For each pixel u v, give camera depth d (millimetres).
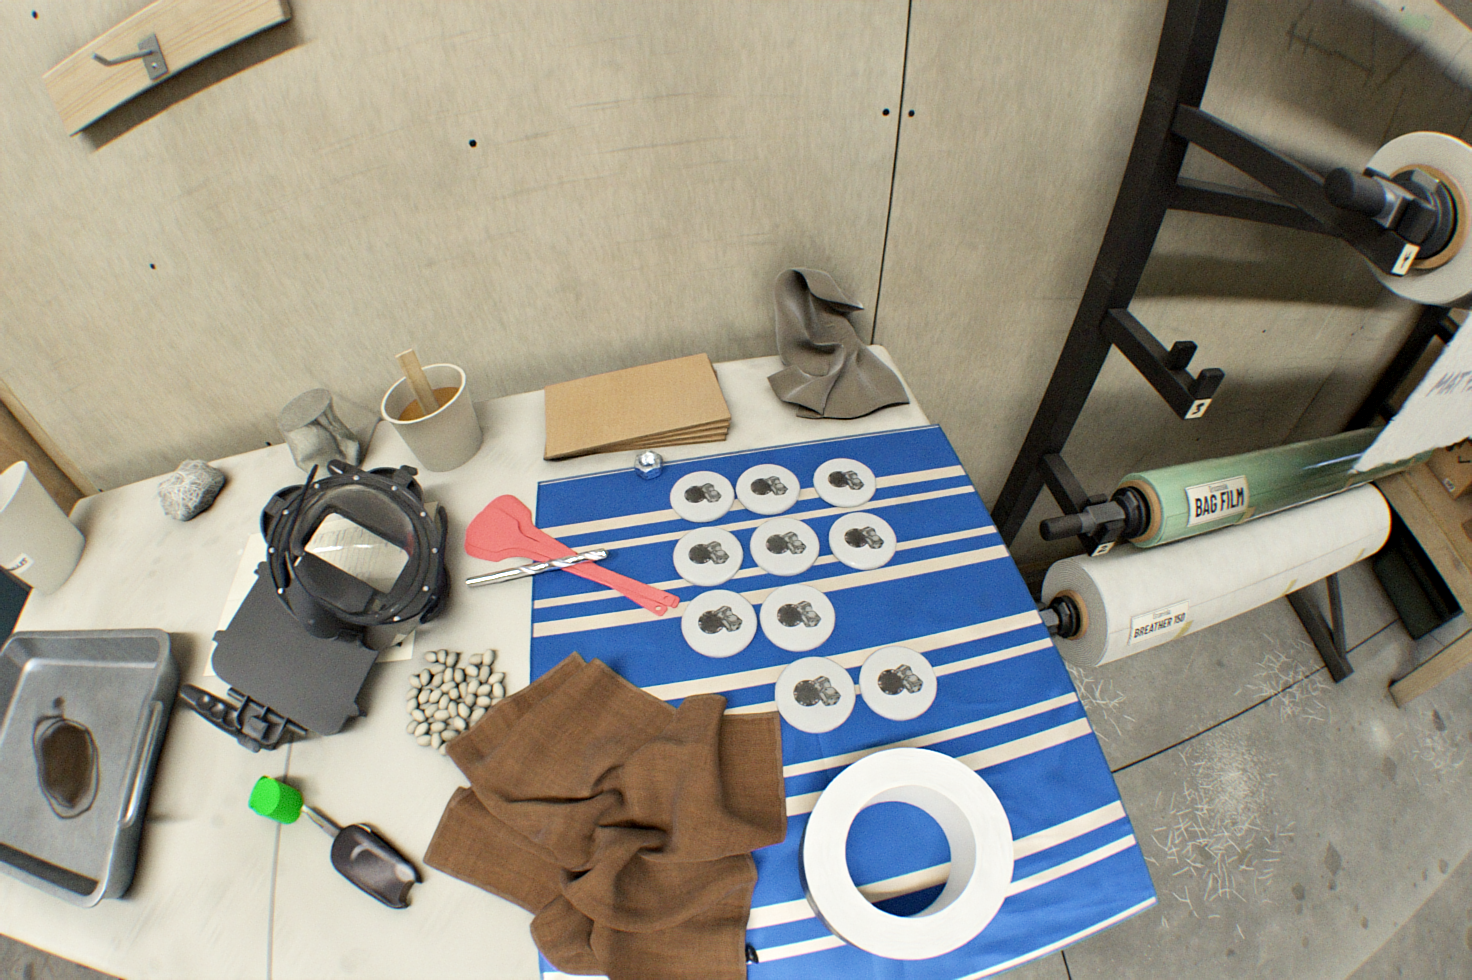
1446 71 350
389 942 284
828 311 594
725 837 315
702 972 278
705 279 604
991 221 588
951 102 478
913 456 535
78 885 248
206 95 331
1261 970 641
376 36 350
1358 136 468
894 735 371
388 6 334
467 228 509
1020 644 406
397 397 532
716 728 357
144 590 466
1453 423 336
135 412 550
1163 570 762
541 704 369
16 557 401
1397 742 846
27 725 345
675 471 535
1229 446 1035
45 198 319
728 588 453
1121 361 790
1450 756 770
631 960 275
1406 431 318
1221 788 903
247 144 381
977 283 654
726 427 559
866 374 603
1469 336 227
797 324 567
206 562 489
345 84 373
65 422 518
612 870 285
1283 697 1000
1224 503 609
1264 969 640
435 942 287
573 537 492
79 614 443
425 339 594
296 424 487
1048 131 504
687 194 527
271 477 565
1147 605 742
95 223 366
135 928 252
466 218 501
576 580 463
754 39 419
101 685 386
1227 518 624
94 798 312
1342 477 638
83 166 319
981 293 666
